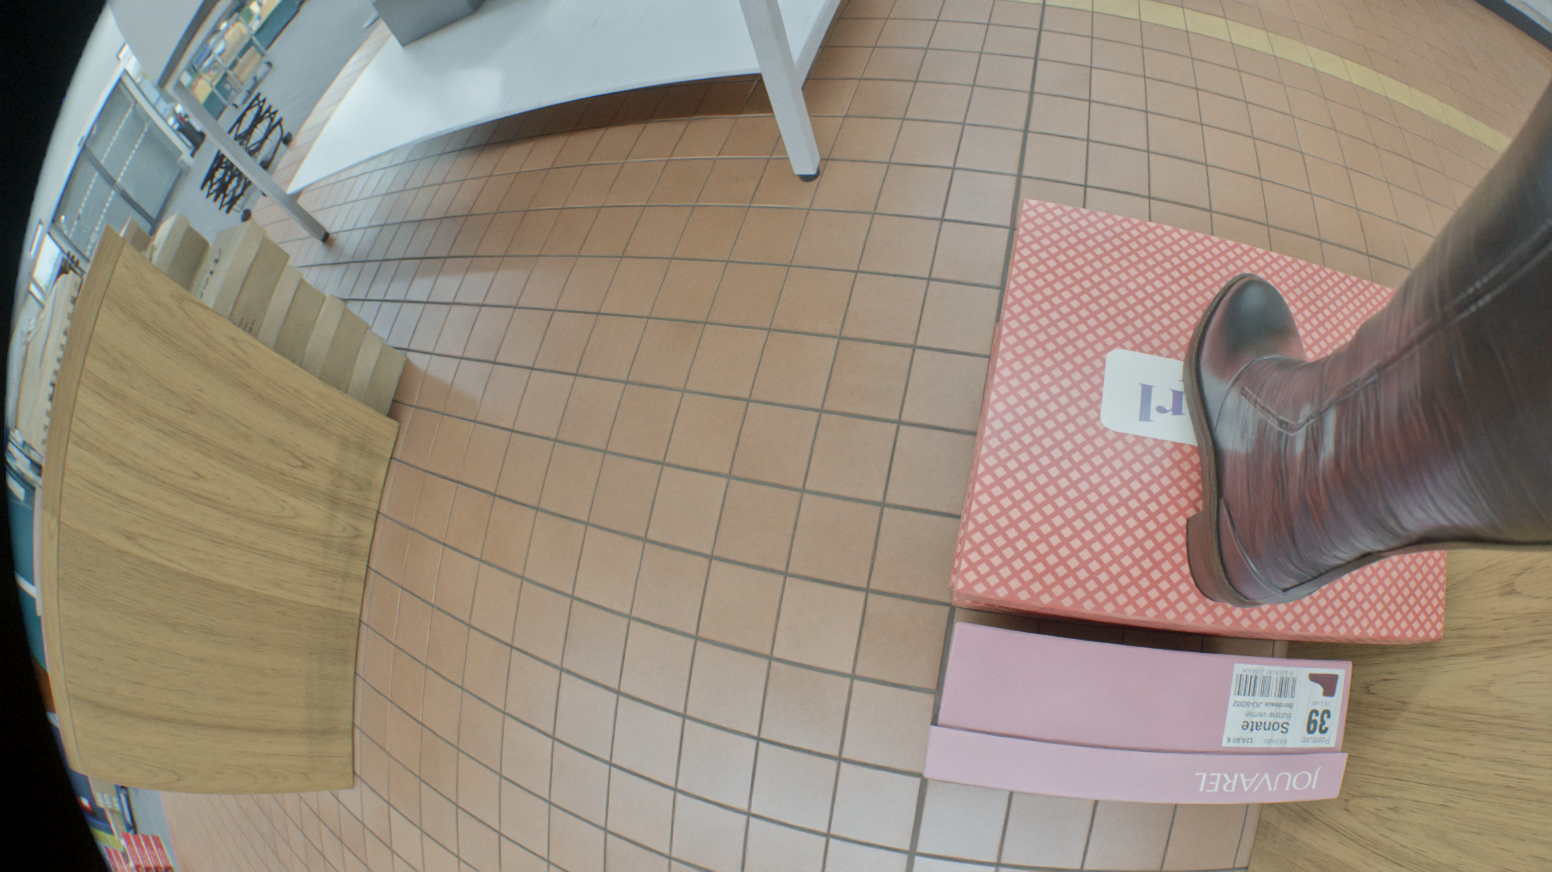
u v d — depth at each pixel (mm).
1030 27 1094
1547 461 99
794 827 661
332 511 658
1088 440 441
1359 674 532
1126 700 420
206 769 238
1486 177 120
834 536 780
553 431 829
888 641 738
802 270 903
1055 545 418
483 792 641
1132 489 429
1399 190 973
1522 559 327
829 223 930
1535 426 100
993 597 408
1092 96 1021
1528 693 280
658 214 952
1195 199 943
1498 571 354
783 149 987
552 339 881
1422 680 422
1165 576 409
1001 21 1101
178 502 297
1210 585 372
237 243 405
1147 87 1034
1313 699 412
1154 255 489
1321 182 968
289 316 556
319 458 624
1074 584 409
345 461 690
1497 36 1294
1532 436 102
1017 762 401
